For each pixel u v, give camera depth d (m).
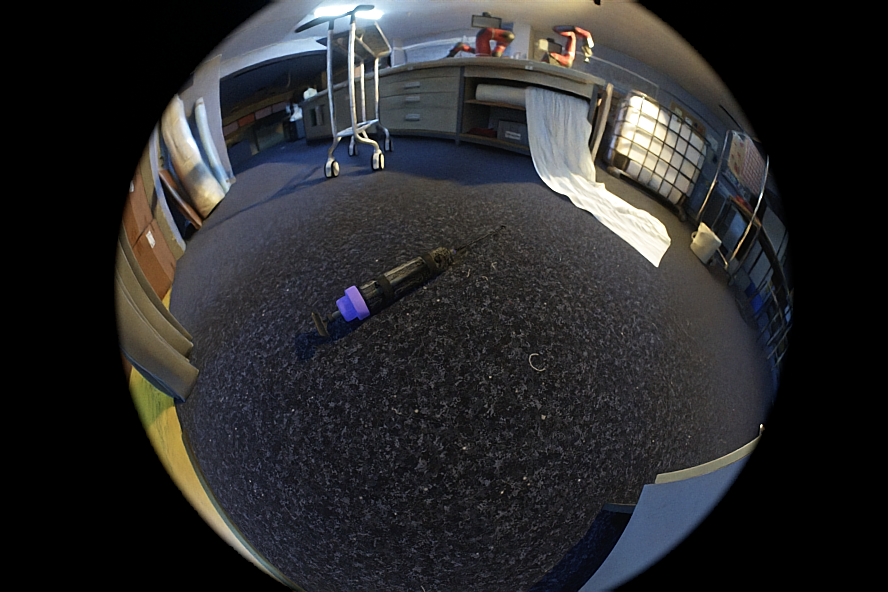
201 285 0.431
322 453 0.239
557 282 0.535
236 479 0.122
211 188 0.807
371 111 1.604
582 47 0.638
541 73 0.815
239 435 0.199
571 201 0.944
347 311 0.377
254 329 0.371
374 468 0.241
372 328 0.415
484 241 0.630
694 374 0.320
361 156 1.343
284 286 0.469
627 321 0.456
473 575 0.100
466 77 1.102
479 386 0.351
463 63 0.942
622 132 1.416
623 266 0.618
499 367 0.377
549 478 0.234
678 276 0.635
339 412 0.295
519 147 1.315
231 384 0.265
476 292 0.495
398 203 0.774
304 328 0.396
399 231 0.643
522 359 0.389
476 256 0.581
